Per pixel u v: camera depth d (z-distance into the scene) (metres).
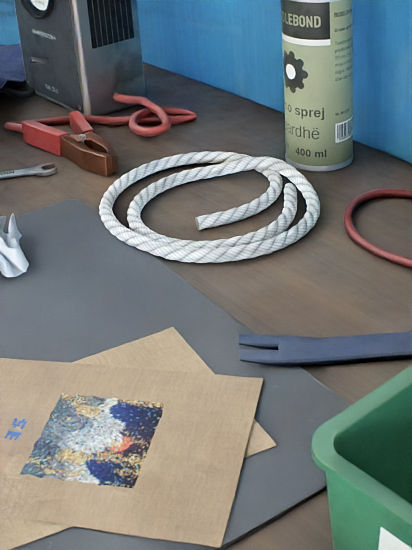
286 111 0.772
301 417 0.490
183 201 0.743
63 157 0.848
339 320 0.575
